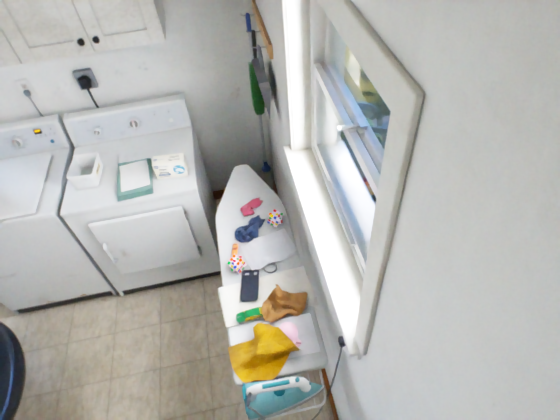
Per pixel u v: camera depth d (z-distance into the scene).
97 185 2.241
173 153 2.384
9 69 2.325
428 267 0.611
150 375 2.448
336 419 2.122
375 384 1.117
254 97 2.319
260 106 2.314
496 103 0.384
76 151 2.477
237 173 2.258
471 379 0.545
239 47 2.471
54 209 2.161
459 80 0.436
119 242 2.333
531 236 0.371
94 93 2.520
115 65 2.415
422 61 0.507
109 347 2.591
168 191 2.173
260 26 2.018
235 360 1.554
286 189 2.489
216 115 2.796
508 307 0.428
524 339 0.412
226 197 2.141
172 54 2.428
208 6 2.266
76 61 2.358
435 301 0.610
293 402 1.415
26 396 2.432
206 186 2.754
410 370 0.792
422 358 0.713
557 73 0.308
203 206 2.332
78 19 1.907
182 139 2.467
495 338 0.466
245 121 2.876
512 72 0.355
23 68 2.334
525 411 0.436
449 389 0.624
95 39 1.956
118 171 2.283
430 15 0.469
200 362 2.474
